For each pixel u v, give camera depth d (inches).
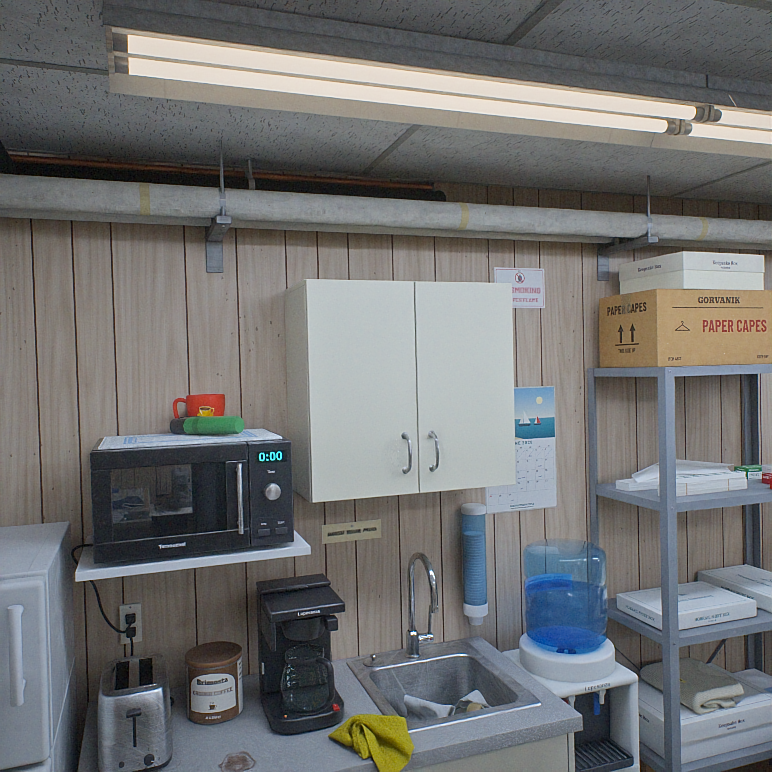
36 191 67.90
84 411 78.86
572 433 100.48
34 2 46.25
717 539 109.65
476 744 69.49
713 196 105.38
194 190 72.97
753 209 111.04
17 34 50.46
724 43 54.45
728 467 110.17
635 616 93.87
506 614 97.32
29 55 53.76
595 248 101.30
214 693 73.54
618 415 103.09
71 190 68.88
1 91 60.17
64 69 56.11
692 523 107.96
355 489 77.36
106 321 79.48
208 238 81.53
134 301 80.44
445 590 94.15
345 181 86.58
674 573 86.56
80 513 78.88
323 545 88.38
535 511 98.63
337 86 52.47
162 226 81.34
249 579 85.33
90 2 46.38
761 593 96.45
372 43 48.39
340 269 88.57
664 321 87.93
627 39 53.28
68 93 60.88
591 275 101.14
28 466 77.06
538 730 71.85
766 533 112.98
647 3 48.13
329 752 67.70
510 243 96.65
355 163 83.67
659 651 106.21
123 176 75.36
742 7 49.12
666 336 88.06
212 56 46.22
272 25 47.57
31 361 77.00
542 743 73.86
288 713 72.08
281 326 86.16
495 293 82.80
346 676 84.21
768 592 96.80
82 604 79.11
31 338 76.96
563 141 77.33
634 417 104.05
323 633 78.43
